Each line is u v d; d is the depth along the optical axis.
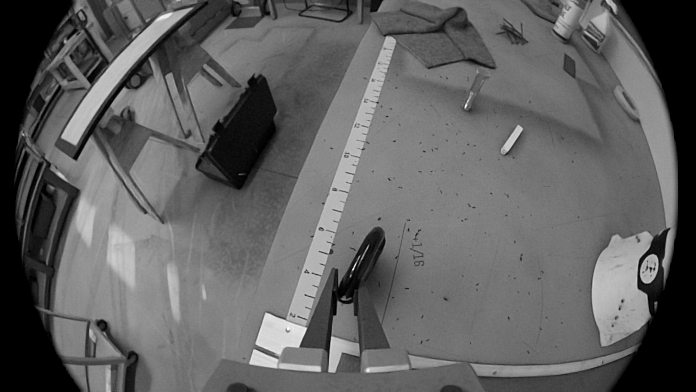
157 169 1.389
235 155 1.071
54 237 1.071
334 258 0.259
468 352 0.208
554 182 0.286
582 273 0.227
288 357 0.067
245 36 2.003
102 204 1.293
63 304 0.918
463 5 0.519
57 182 1.086
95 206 1.288
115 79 0.709
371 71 0.380
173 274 1.099
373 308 0.107
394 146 0.316
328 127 0.332
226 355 0.932
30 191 0.797
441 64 0.386
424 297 0.238
